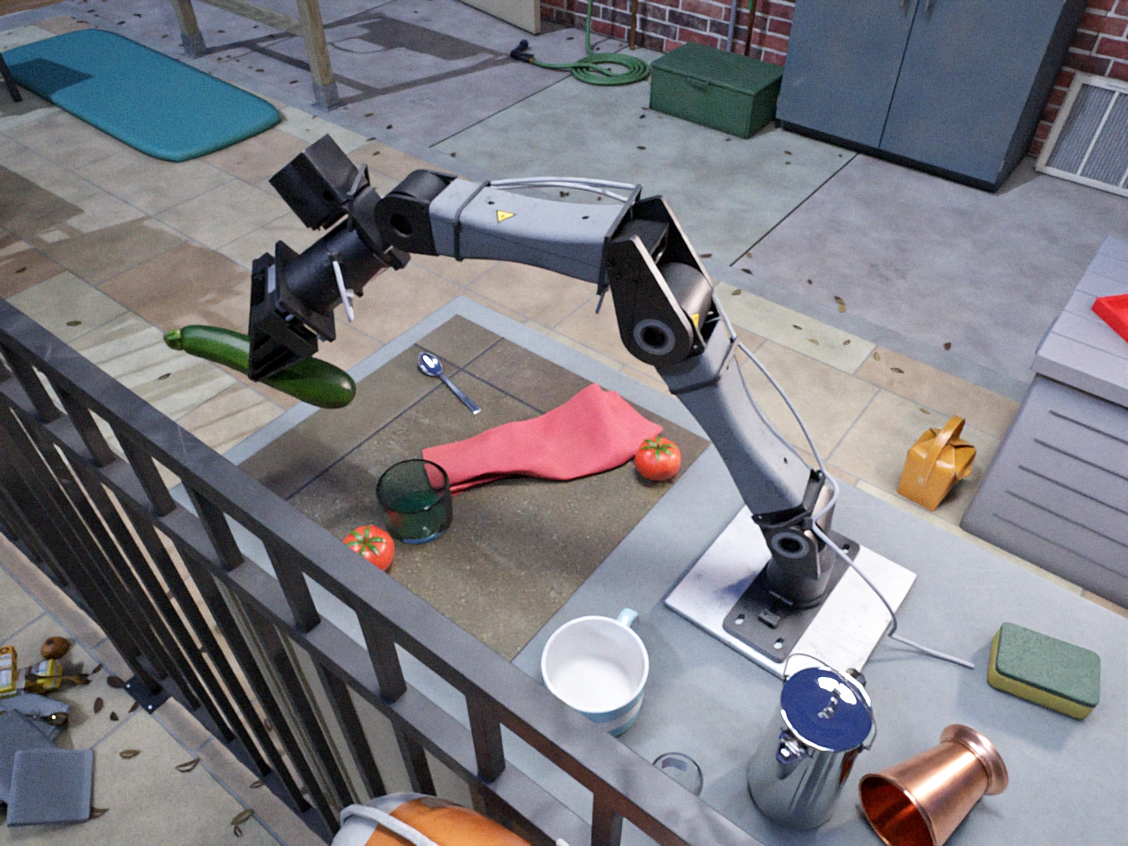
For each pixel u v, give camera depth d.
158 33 4.711
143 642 1.637
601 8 4.664
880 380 2.642
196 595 2.049
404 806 0.647
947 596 0.935
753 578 0.938
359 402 1.150
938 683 0.859
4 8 4.980
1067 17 3.086
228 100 3.983
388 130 3.872
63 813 1.645
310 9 3.721
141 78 4.158
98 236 3.200
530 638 0.890
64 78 4.149
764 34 4.177
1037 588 0.944
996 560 0.971
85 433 0.852
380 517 1.005
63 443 0.915
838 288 3.003
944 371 2.679
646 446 1.033
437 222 0.738
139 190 3.451
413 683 0.854
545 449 1.063
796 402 2.565
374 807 0.677
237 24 4.822
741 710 0.836
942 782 0.715
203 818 1.674
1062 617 0.917
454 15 4.960
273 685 1.311
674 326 0.703
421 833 0.602
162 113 3.876
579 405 1.109
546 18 4.927
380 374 1.192
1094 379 1.757
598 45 4.642
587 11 4.538
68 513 1.253
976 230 3.291
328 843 1.506
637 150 3.752
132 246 3.153
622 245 0.669
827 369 2.678
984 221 3.340
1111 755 0.807
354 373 1.196
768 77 3.793
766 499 0.814
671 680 0.859
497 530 0.993
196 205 3.370
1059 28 3.052
